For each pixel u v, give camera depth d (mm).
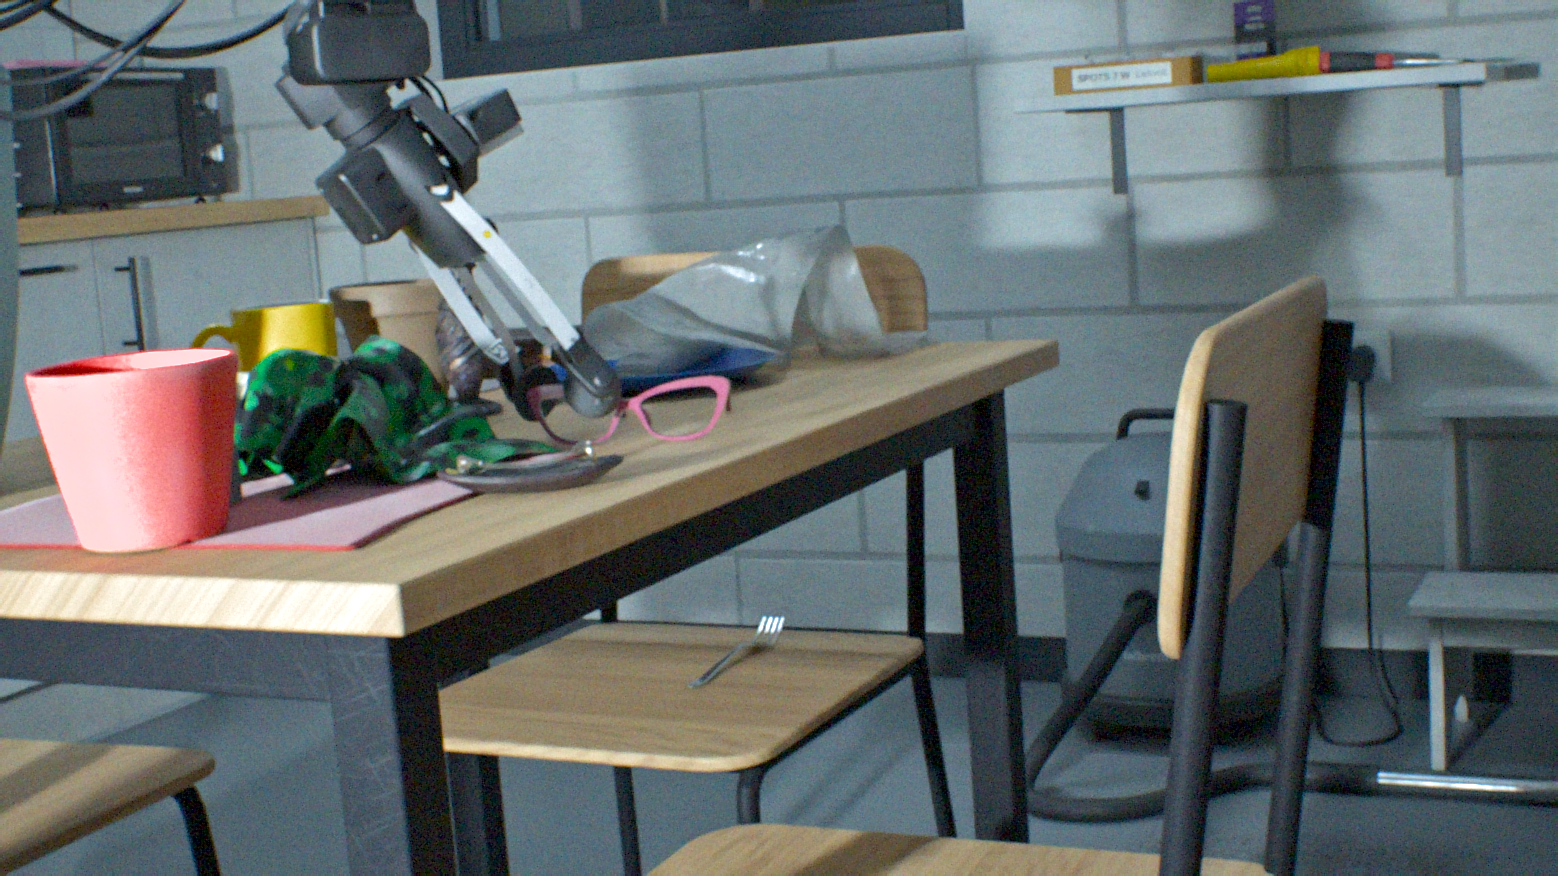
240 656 1035
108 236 3457
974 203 3358
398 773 991
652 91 3581
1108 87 3010
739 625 3670
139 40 1141
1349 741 2959
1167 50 3010
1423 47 3016
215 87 3870
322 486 1230
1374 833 2593
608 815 2893
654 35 3654
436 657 1034
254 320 1509
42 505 1227
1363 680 3200
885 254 1944
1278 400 1083
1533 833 2548
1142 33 3193
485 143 1294
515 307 1307
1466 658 3023
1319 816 2672
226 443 1068
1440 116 3021
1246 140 3150
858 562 3553
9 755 1755
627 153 3621
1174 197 3213
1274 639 3011
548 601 1132
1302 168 3122
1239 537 1015
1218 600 899
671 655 1951
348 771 1004
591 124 3643
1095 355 3310
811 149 3467
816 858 1361
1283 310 1065
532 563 1025
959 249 3381
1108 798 2712
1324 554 1228
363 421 1182
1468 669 3046
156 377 1024
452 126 1278
